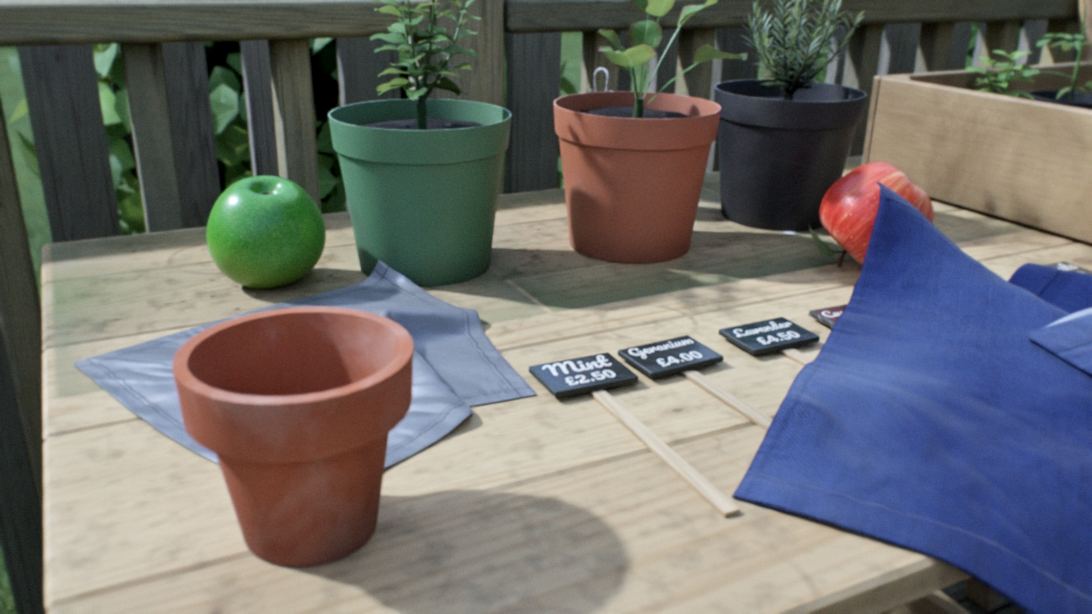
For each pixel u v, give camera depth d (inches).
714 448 17.97
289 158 34.78
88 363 20.79
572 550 14.86
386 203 24.90
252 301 24.68
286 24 32.25
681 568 14.49
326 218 32.09
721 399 19.78
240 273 24.51
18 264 31.76
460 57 35.65
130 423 18.41
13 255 31.60
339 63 46.96
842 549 15.03
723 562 14.65
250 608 13.42
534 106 52.13
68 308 23.91
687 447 17.98
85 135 42.21
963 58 66.45
